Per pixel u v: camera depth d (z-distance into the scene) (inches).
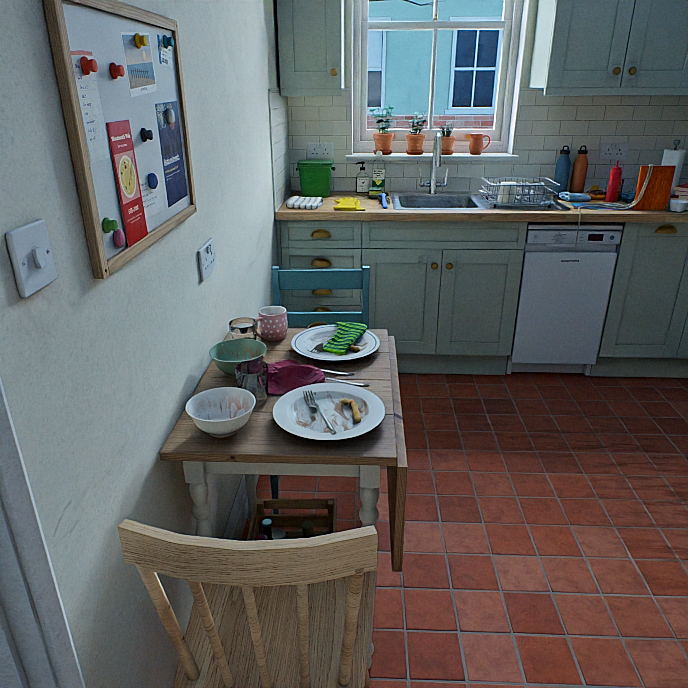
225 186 71.53
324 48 107.98
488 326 118.74
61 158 33.11
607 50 106.19
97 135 36.51
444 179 124.99
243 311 83.14
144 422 46.21
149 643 47.99
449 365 125.20
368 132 130.54
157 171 47.09
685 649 64.42
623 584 72.86
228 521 75.11
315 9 105.45
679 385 121.23
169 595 52.82
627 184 127.53
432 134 130.15
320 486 90.95
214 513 68.46
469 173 127.97
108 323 39.47
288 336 70.54
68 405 34.29
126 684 43.38
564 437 103.54
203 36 61.12
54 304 32.58
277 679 42.32
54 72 32.24
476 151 126.21
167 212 49.59
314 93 111.06
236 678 42.40
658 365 123.16
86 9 34.90
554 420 108.82
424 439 102.94
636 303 115.43
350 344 65.81
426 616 68.53
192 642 45.16
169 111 48.81
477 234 111.13
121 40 39.88
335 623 46.72
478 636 66.09
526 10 115.80
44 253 30.86
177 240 53.65
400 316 118.65
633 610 69.24
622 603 70.18
